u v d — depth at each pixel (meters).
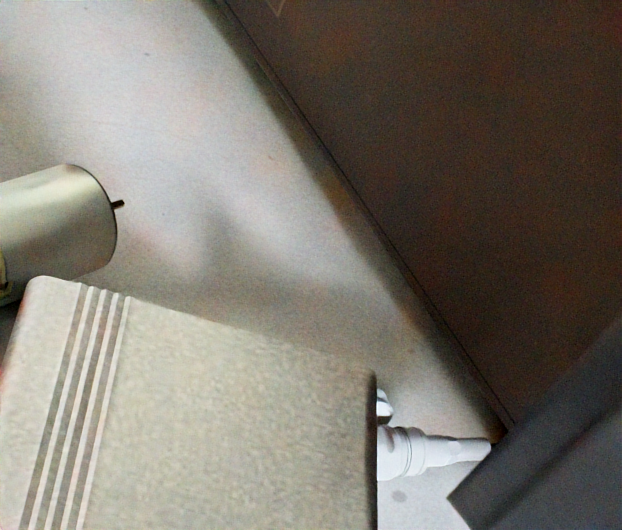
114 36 0.387
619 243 0.271
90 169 0.337
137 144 0.352
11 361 0.226
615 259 0.272
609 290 0.274
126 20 0.396
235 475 0.223
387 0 0.331
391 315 0.336
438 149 0.318
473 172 0.307
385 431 0.288
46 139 0.340
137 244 0.322
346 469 0.234
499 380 0.304
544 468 0.051
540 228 0.290
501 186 0.300
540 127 0.288
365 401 0.248
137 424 0.224
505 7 0.296
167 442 0.224
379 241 0.358
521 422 0.051
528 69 0.291
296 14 0.365
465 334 0.313
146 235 0.326
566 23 0.280
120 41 0.386
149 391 0.231
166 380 0.234
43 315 0.235
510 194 0.297
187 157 0.356
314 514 0.223
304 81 0.364
